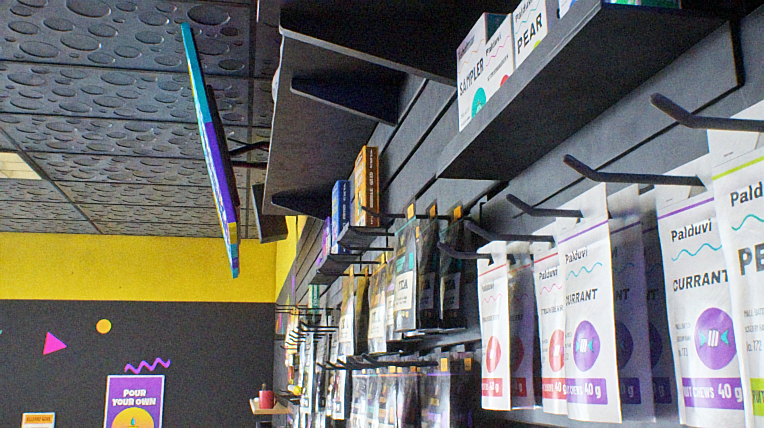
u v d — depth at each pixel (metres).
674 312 0.348
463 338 0.814
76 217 5.616
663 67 0.429
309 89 1.219
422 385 0.853
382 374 0.845
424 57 0.699
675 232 0.355
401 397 0.885
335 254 1.548
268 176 1.798
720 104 0.382
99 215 5.535
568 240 0.423
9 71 2.933
